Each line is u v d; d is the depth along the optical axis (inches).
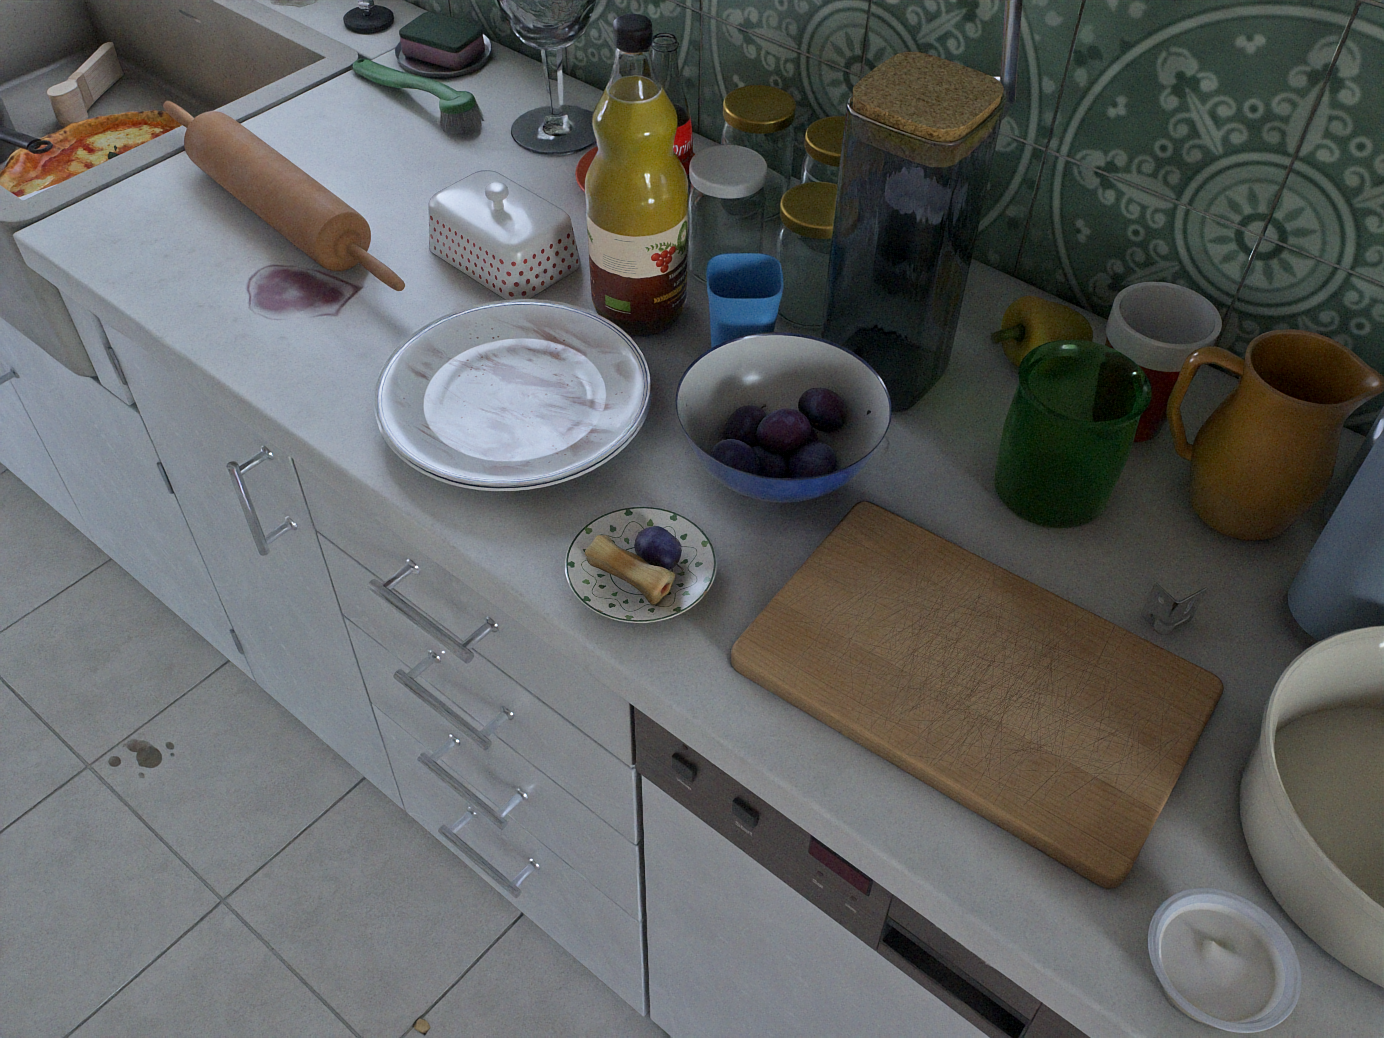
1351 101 36.39
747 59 50.38
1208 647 36.07
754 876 39.69
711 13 50.22
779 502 38.20
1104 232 44.26
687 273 47.71
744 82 51.19
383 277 45.08
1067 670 34.61
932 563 37.16
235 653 68.86
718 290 42.76
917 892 31.51
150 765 73.41
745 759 33.54
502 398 42.16
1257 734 34.10
